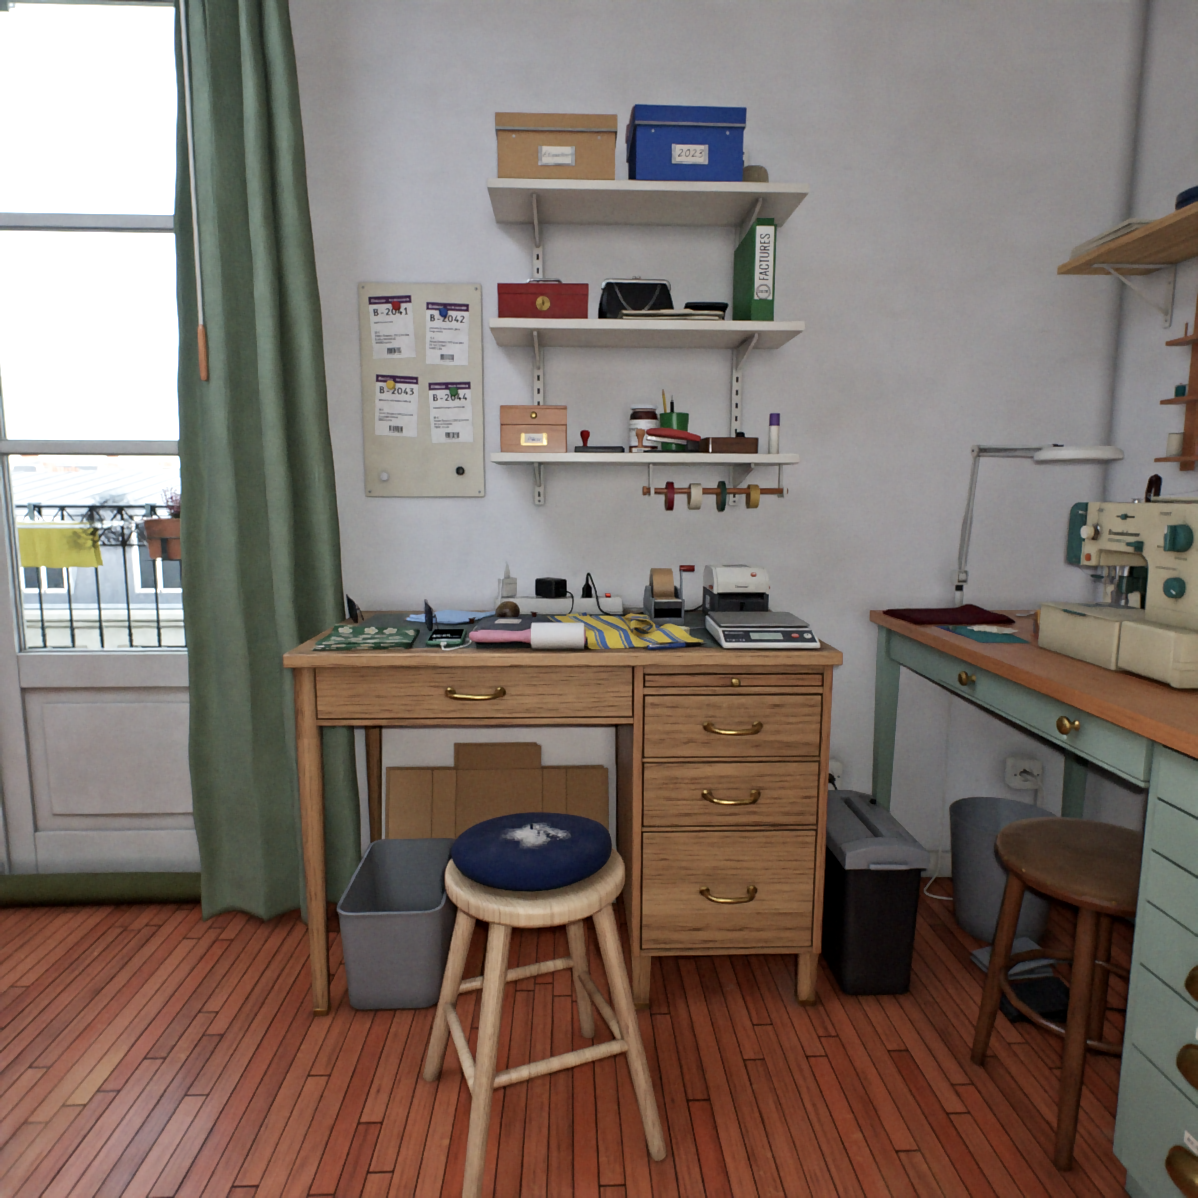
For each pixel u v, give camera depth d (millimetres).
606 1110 1355
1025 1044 1522
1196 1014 1033
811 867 1586
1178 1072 1063
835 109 1925
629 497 2032
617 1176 1224
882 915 1637
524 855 1214
